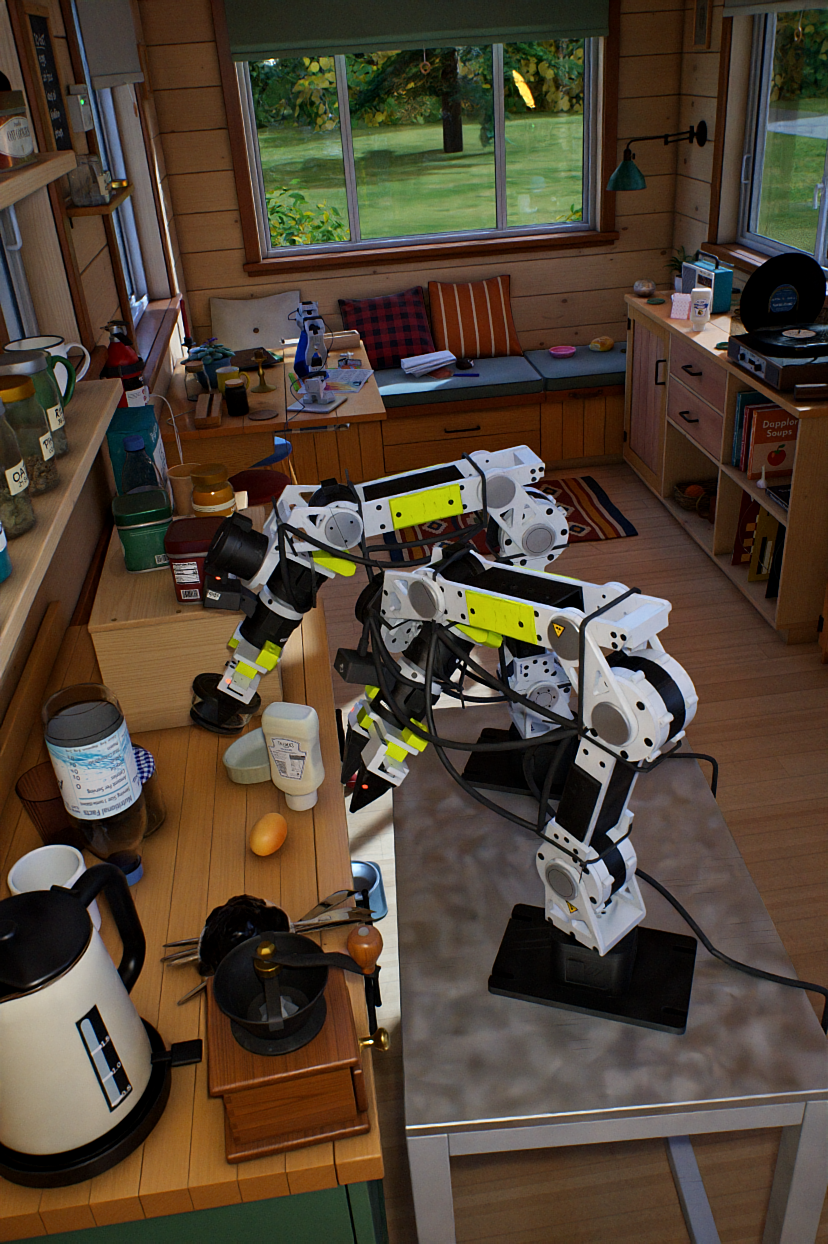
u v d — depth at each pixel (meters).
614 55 4.471
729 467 3.518
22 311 2.226
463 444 4.604
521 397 4.515
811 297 3.418
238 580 1.214
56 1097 0.879
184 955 1.132
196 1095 0.982
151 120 4.148
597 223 4.864
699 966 1.116
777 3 3.548
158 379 3.479
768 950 1.130
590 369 4.563
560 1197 1.782
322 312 4.848
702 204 4.502
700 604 3.590
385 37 4.307
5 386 1.134
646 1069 1.009
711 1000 1.076
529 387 4.503
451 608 1.010
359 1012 1.056
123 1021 0.924
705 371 3.591
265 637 1.206
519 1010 1.080
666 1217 1.740
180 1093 0.985
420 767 1.456
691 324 3.824
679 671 0.900
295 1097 0.906
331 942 1.142
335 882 1.224
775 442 3.355
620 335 5.098
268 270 4.709
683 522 3.994
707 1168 1.811
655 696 0.874
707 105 4.323
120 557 1.619
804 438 2.959
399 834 1.335
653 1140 1.864
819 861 2.458
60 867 1.181
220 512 1.660
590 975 1.072
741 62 4.065
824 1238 1.693
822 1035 1.030
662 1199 1.768
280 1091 0.898
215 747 1.480
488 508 1.183
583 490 4.539
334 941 1.143
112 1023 0.906
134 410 2.351
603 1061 1.020
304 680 1.634
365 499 1.209
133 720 1.513
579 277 4.933
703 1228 1.517
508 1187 1.804
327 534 1.148
